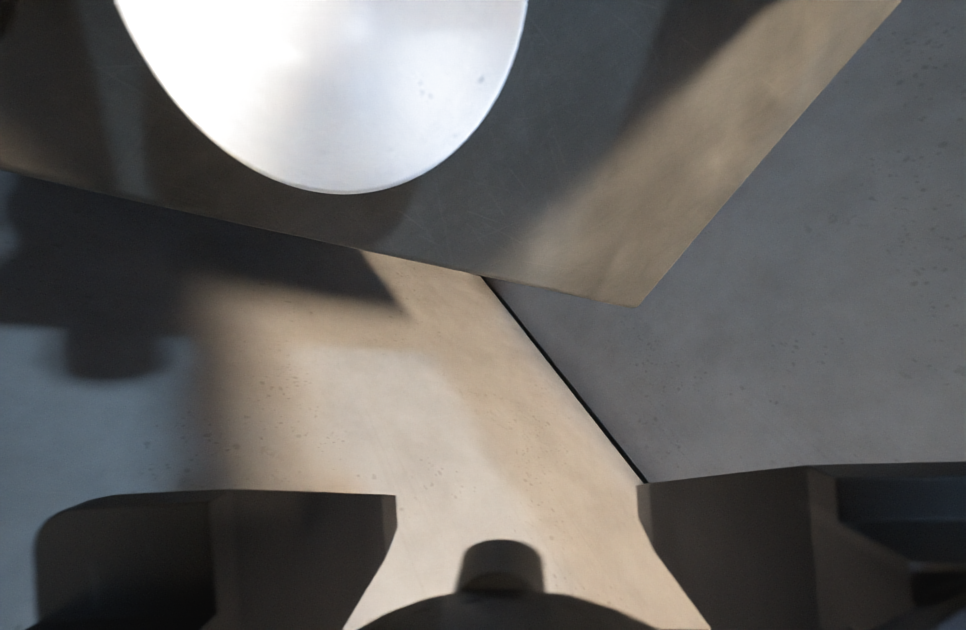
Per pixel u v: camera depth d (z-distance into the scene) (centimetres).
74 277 45.4
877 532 6.0
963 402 45.6
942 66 48.5
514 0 16.2
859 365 51.2
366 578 12.1
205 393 42.7
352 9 18.2
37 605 7.5
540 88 25.5
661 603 51.5
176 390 41.5
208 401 42.2
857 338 51.4
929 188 48.3
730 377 60.7
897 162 50.2
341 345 57.9
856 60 53.4
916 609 5.3
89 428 35.4
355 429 48.5
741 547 8.7
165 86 13.1
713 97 32.1
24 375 36.1
